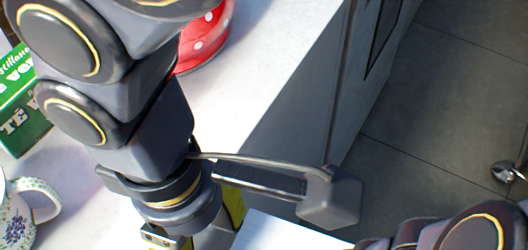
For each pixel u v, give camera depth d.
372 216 1.449
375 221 1.440
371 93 1.485
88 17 0.133
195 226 0.274
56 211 0.491
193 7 0.112
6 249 0.451
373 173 1.533
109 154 0.222
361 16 0.897
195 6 0.111
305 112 0.866
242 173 0.244
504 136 1.606
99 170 0.280
